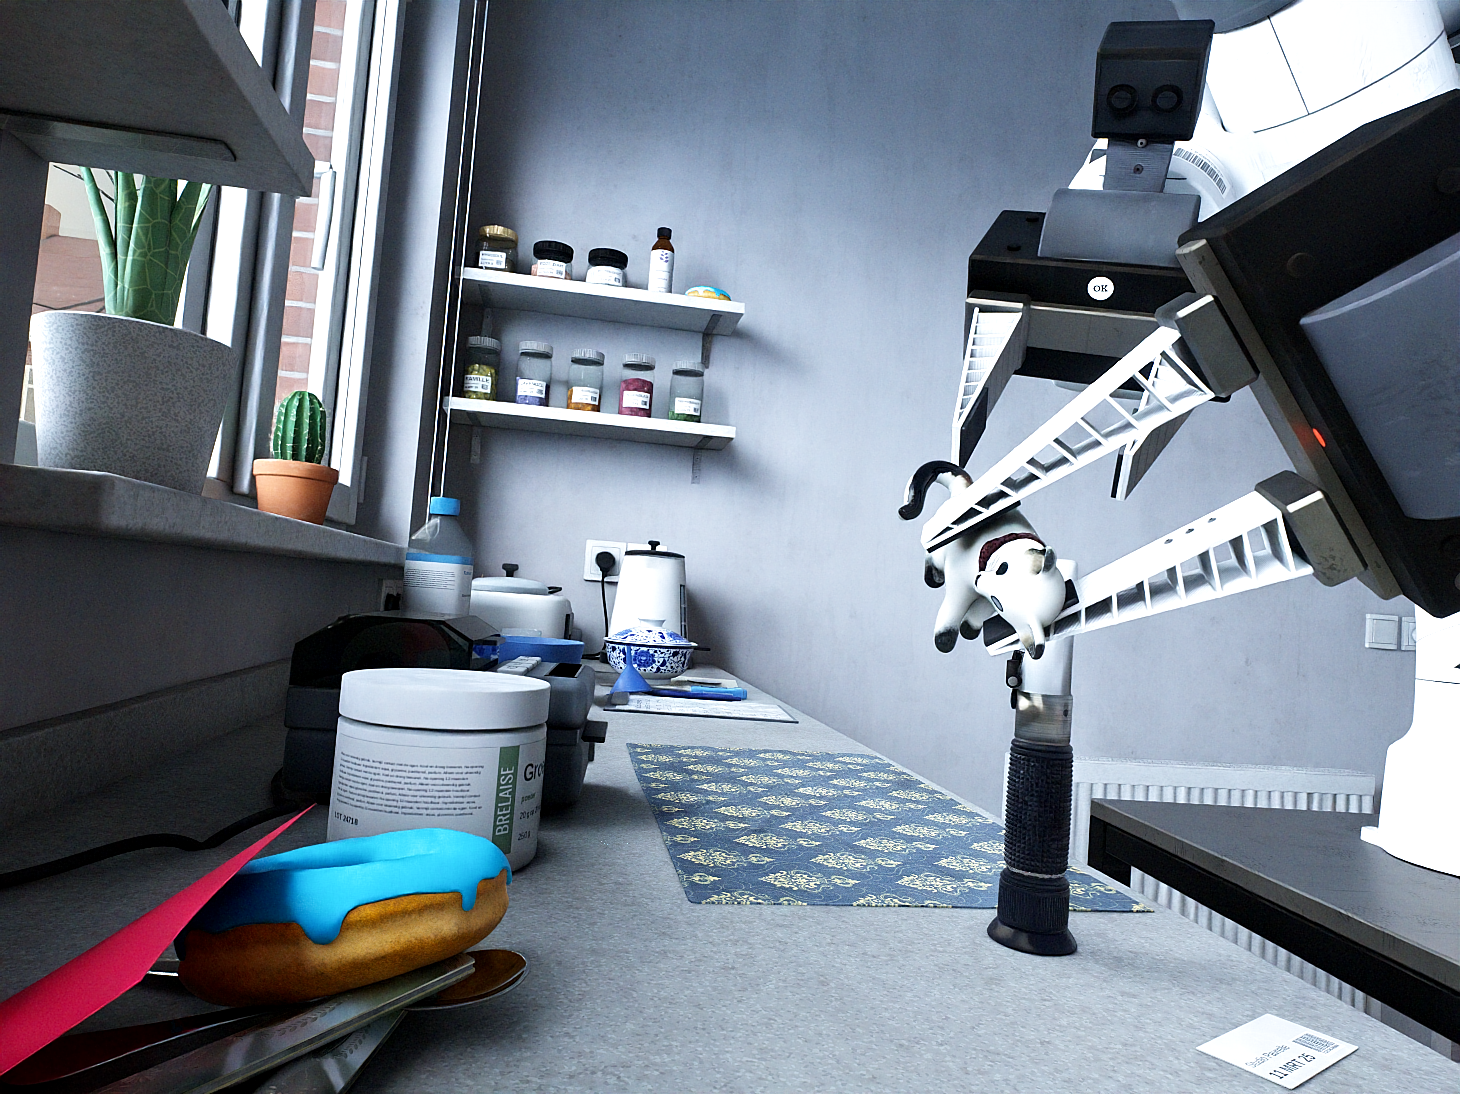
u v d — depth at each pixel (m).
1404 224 0.226
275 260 1.093
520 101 1.979
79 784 0.535
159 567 0.659
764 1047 0.297
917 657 2.072
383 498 1.657
